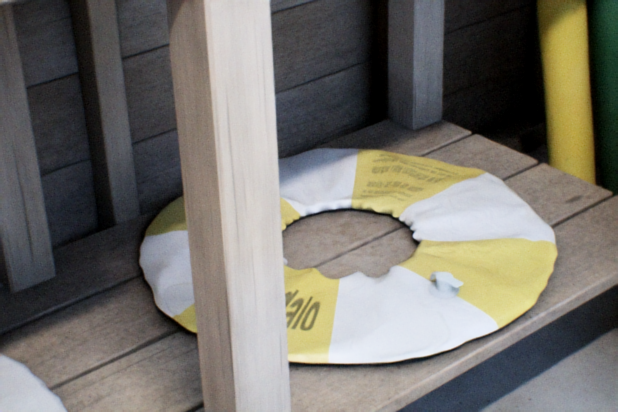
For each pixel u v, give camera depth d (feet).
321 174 5.147
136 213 5.127
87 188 5.103
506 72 6.655
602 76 5.537
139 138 5.185
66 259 4.714
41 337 4.247
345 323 4.177
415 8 5.365
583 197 5.023
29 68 4.713
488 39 6.453
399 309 4.211
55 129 4.893
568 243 4.698
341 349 4.022
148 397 3.924
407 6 5.397
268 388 3.392
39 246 4.509
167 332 4.258
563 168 5.567
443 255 4.555
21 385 3.899
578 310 5.388
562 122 5.482
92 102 4.857
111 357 4.133
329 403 3.866
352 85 5.910
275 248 3.205
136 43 4.996
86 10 4.626
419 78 5.542
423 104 5.626
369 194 5.005
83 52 4.769
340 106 5.909
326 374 4.002
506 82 6.688
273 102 3.011
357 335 4.076
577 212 4.937
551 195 5.047
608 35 5.439
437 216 4.781
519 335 4.225
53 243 5.092
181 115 3.036
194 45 2.872
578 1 5.293
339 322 4.185
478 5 6.301
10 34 4.113
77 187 5.067
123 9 4.895
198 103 2.949
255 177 3.064
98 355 4.140
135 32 4.973
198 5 2.798
